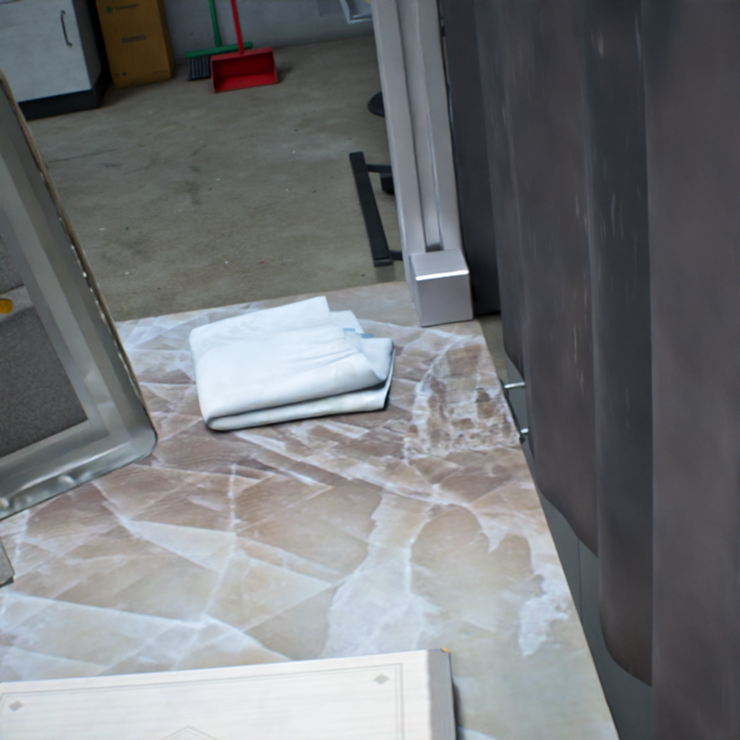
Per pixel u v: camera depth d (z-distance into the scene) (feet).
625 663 1.577
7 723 1.540
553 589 1.754
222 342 2.489
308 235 10.324
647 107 0.992
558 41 1.470
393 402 2.302
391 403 2.299
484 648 1.662
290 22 16.804
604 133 1.244
